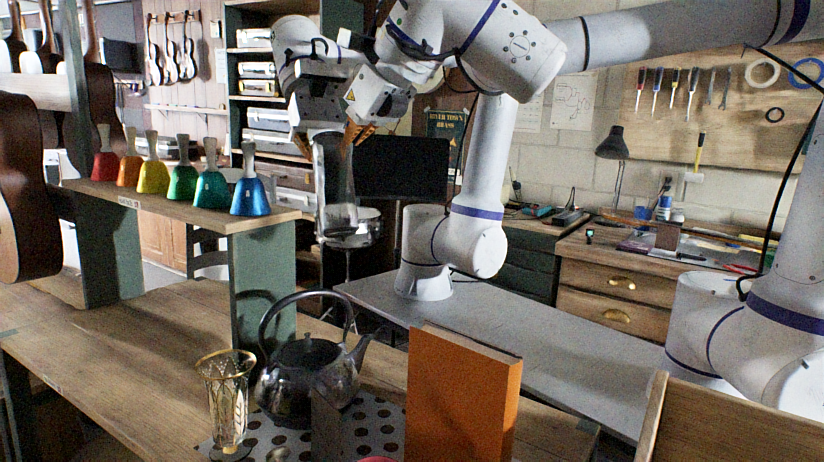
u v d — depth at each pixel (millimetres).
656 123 2165
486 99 1348
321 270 3047
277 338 945
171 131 4308
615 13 769
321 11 2672
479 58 646
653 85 2144
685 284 971
